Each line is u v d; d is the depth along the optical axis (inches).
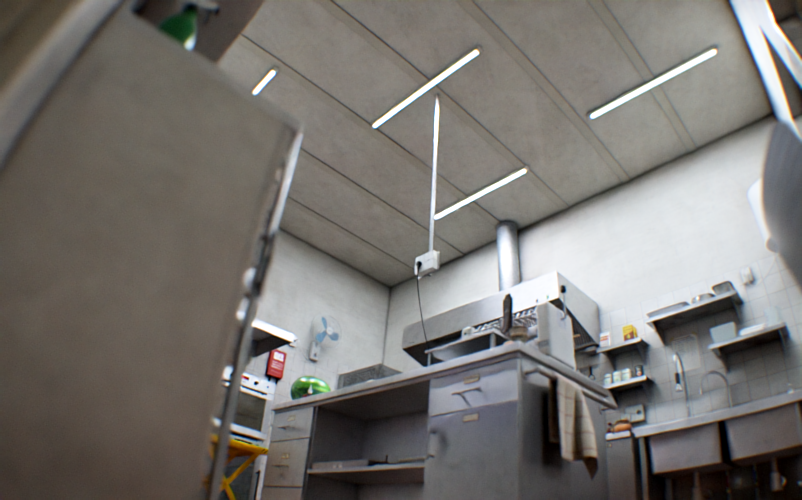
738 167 144.39
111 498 20.88
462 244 227.05
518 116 159.81
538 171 181.29
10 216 21.73
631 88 143.26
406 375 86.15
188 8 38.56
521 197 195.06
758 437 92.52
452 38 136.97
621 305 160.67
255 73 153.21
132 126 28.68
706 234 145.70
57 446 19.99
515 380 69.48
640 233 166.11
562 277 153.79
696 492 104.98
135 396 23.74
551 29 130.11
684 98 142.67
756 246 130.44
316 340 221.40
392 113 161.66
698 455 101.86
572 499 69.17
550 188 188.59
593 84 144.41
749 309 125.32
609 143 164.65
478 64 143.92
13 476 17.95
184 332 27.03
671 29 122.79
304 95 160.29
